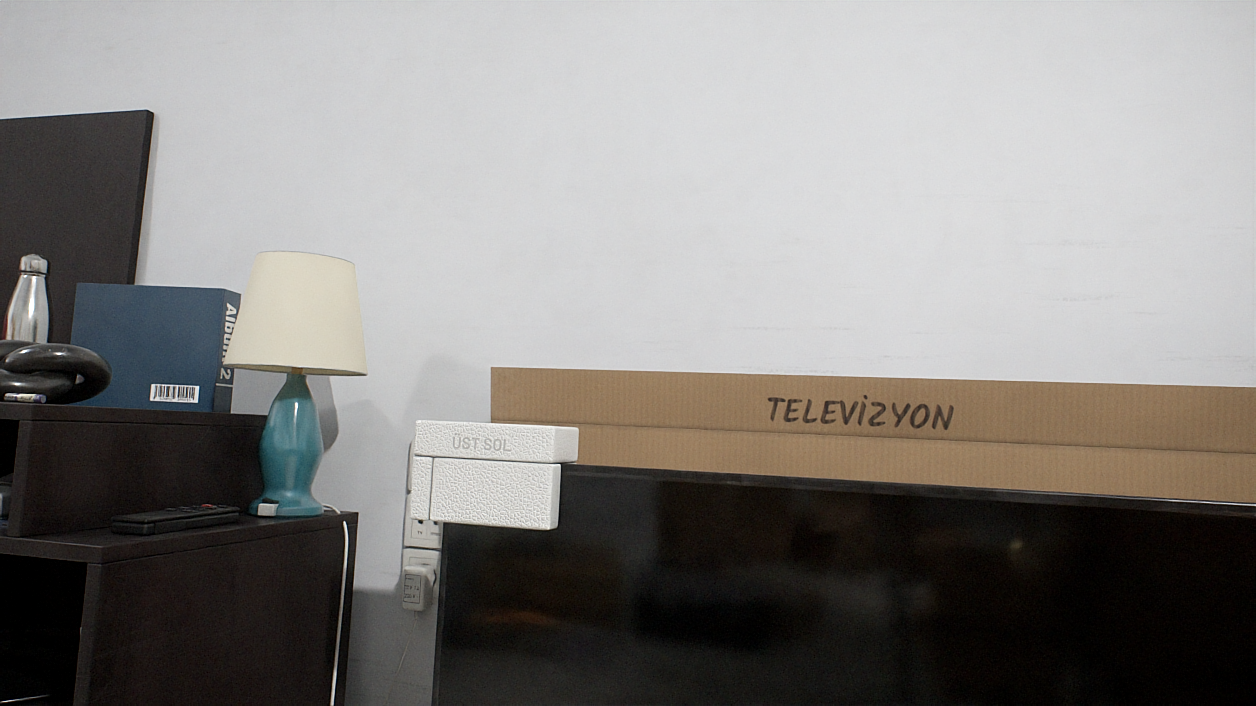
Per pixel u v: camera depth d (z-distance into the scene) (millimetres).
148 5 1623
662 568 905
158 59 1604
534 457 922
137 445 1044
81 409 968
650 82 1345
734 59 1314
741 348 1266
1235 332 1103
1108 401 973
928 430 1025
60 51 1669
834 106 1266
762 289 1266
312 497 1233
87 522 978
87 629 864
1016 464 998
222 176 1539
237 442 1210
